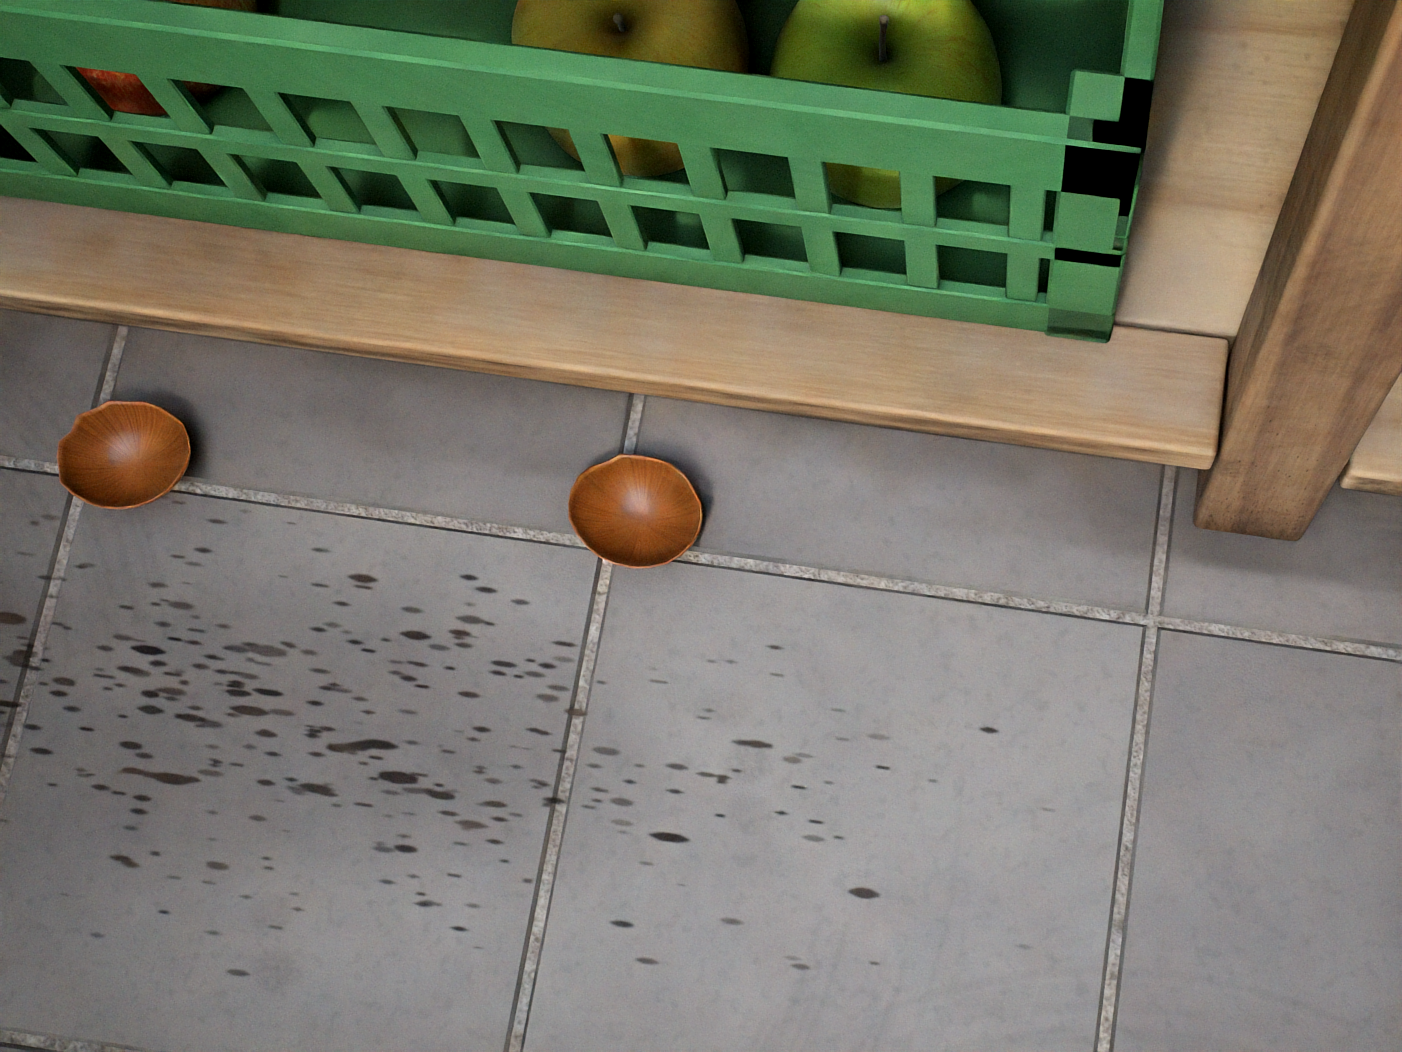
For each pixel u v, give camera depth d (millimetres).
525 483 834
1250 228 752
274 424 843
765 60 769
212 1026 777
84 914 790
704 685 810
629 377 742
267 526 831
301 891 791
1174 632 812
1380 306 578
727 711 807
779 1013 775
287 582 824
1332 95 525
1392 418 731
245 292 752
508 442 839
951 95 696
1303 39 772
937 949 780
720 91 596
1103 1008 775
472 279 752
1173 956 778
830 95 595
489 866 792
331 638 818
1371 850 787
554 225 752
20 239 760
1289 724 801
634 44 703
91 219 762
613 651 814
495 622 818
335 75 618
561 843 794
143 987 782
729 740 804
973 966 778
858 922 783
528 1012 778
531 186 678
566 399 844
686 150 635
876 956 780
